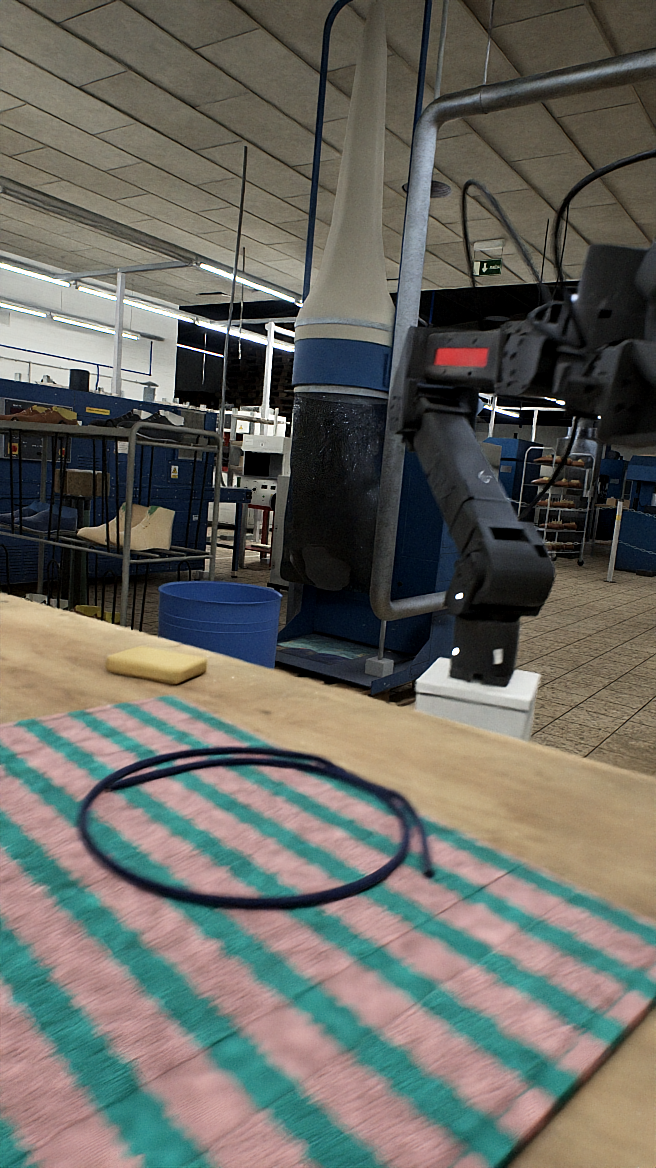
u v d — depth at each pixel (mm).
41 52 5169
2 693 555
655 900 350
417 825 384
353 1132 207
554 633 5534
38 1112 204
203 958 273
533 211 7316
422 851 358
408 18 4413
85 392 5217
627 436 454
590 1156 212
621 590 8389
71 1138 197
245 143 6346
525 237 8109
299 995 258
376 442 3670
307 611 3900
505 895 333
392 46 4719
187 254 6913
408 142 6049
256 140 6276
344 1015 251
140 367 12950
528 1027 253
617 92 5019
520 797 453
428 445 811
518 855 381
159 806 387
